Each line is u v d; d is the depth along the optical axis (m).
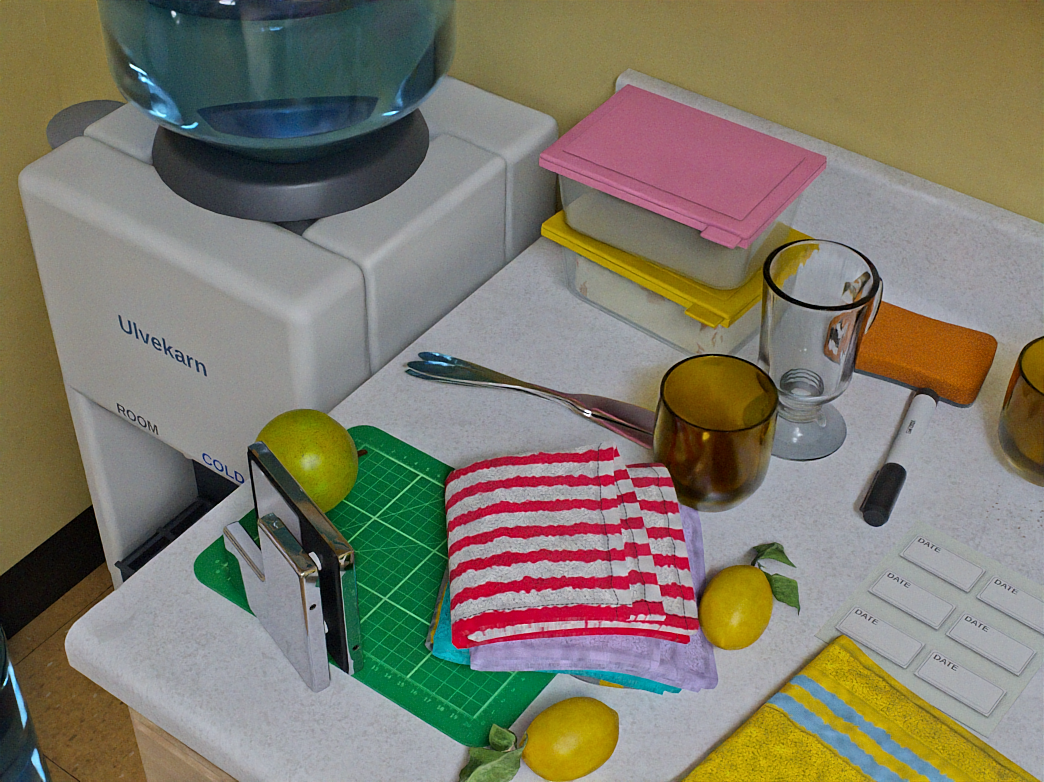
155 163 1.259
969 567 1.031
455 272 1.284
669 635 0.945
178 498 1.585
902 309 1.196
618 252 1.168
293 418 1.023
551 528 0.972
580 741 0.882
